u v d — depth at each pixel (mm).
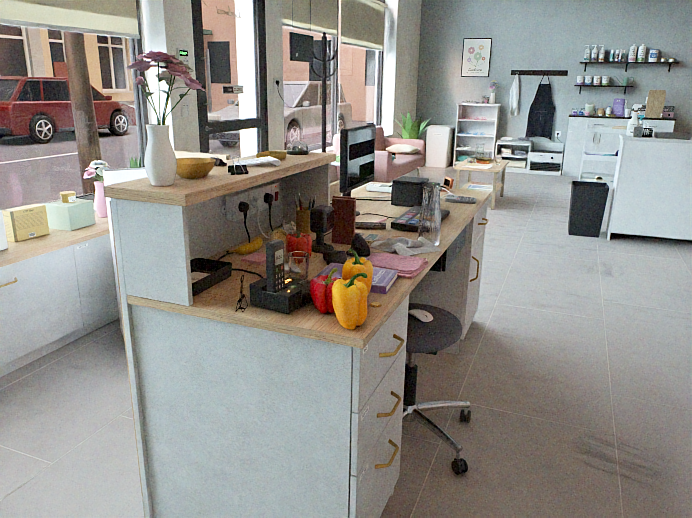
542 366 2750
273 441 1457
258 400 1439
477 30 8921
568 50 8521
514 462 2046
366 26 7476
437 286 2798
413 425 2258
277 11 4986
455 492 1891
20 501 1819
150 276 1446
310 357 1341
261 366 1405
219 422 1511
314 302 1397
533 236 5121
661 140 4661
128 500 1831
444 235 2133
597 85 8345
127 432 2184
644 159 4746
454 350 2857
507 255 4536
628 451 2118
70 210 2901
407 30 8611
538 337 3066
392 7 8062
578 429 2249
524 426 2263
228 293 1516
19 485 1890
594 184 5252
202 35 4068
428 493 1884
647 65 8194
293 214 2248
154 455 1645
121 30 3574
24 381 2538
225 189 1476
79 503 1815
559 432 2228
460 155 9453
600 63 8362
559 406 2408
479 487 1916
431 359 2802
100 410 2326
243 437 1493
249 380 1432
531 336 3077
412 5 8688
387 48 8244
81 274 2856
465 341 3004
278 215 2237
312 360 1341
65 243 2725
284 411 1416
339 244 1992
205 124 4232
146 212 1394
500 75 8974
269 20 4881
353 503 1415
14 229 2695
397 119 8710
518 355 2858
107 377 2584
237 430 1494
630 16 8110
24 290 2561
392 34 8164
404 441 2156
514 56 8823
